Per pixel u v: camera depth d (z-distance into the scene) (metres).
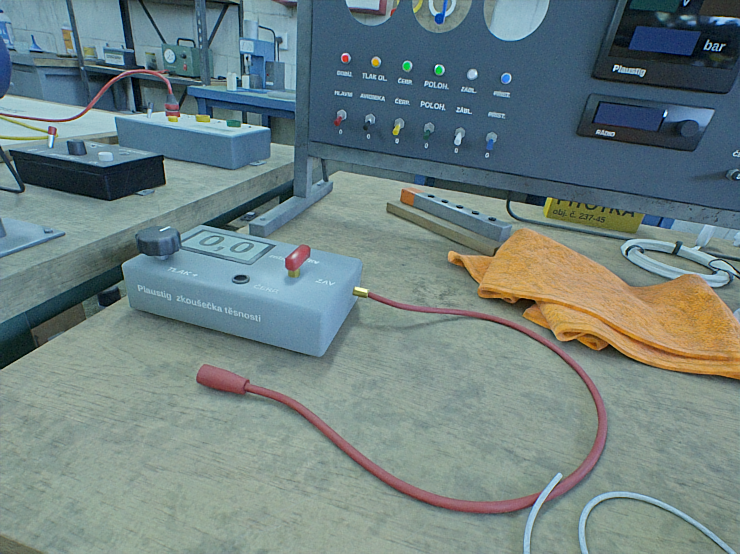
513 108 0.560
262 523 0.228
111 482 0.239
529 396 0.348
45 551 0.204
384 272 0.529
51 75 2.370
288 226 0.634
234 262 0.389
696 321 0.459
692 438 0.325
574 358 0.405
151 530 0.218
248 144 0.770
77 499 0.228
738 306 0.560
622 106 0.521
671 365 0.404
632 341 0.427
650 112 0.516
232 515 0.230
